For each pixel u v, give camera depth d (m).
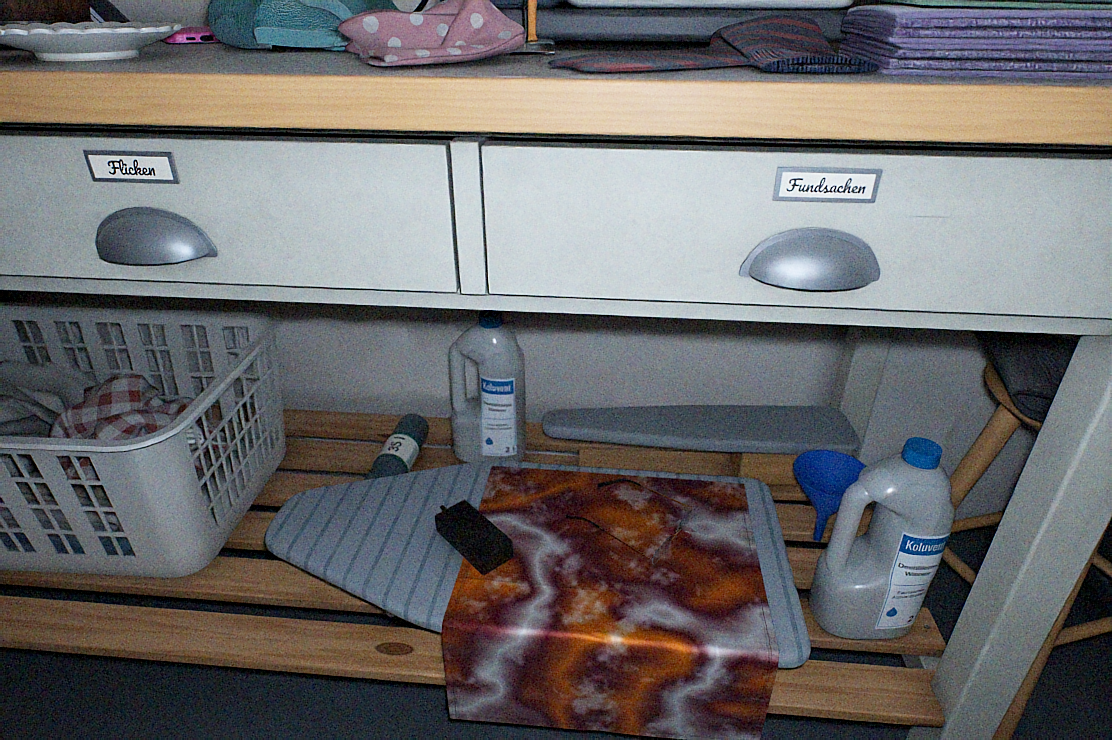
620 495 0.962
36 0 0.620
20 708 0.992
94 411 0.939
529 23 0.602
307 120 0.458
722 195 0.487
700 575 0.830
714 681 0.753
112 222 0.534
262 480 1.101
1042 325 0.534
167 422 0.954
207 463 1.033
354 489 0.973
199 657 0.827
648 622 0.767
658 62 0.469
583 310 0.564
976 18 0.437
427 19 0.537
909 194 0.475
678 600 0.796
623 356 1.224
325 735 0.958
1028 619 0.662
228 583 0.927
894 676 0.805
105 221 0.540
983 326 0.539
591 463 1.143
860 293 0.514
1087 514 0.595
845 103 0.423
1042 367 0.818
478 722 0.976
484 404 1.102
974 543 1.299
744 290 0.521
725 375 1.228
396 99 0.446
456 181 0.502
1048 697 1.014
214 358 1.154
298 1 0.616
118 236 0.524
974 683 0.714
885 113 0.423
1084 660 1.071
